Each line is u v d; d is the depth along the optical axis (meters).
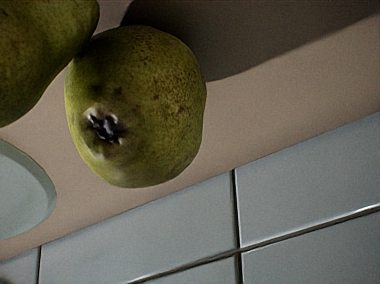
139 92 0.243
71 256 0.505
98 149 0.246
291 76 0.328
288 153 0.399
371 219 0.345
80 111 0.246
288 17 0.287
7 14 0.222
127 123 0.242
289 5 0.280
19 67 0.222
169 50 0.256
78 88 0.249
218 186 0.427
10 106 0.227
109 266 0.471
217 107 0.351
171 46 0.259
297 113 0.359
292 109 0.355
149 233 0.455
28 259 0.542
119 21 0.286
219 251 0.407
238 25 0.291
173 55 0.256
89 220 0.485
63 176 0.419
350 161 0.367
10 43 0.219
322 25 0.293
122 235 0.474
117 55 0.247
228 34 0.296
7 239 0.515
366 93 0.344
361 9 0.284
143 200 0.456
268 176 0.403
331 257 0.353
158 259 0.440
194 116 0.263
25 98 0.230
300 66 0.320
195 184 0.442
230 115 0.359
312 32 0.297
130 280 0.452
